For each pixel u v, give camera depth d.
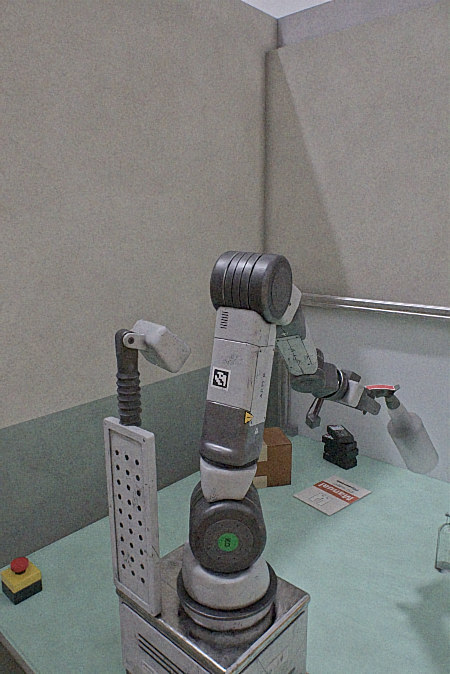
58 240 1.401
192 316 1.840
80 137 1.410
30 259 1.347
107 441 0.783
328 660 0.997
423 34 1.566
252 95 1.928
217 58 1.765
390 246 1.746
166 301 1.735
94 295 1.513
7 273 1.305
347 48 1.734
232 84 1.838
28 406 1.399
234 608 0.741
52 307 1.414
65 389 1.481
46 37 1.300
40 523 1.476
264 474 1.652
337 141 1.814
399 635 1.056
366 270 1.820
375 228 1.772
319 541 1.377
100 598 1.171
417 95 1.607
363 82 1.716
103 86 1.443
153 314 1.698
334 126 1.812
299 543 1.369
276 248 2.067
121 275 1.578
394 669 0.974
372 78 1.693
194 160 1.746
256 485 1.652
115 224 1.536
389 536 1.396
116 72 1.469
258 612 0.745
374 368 1.805
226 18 1.772
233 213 1.935
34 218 1.341
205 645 0.720
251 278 0.690
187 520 1.482
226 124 1.842
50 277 1.398
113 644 1.040
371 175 1.750
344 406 1.916
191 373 1.876
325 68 1.799
